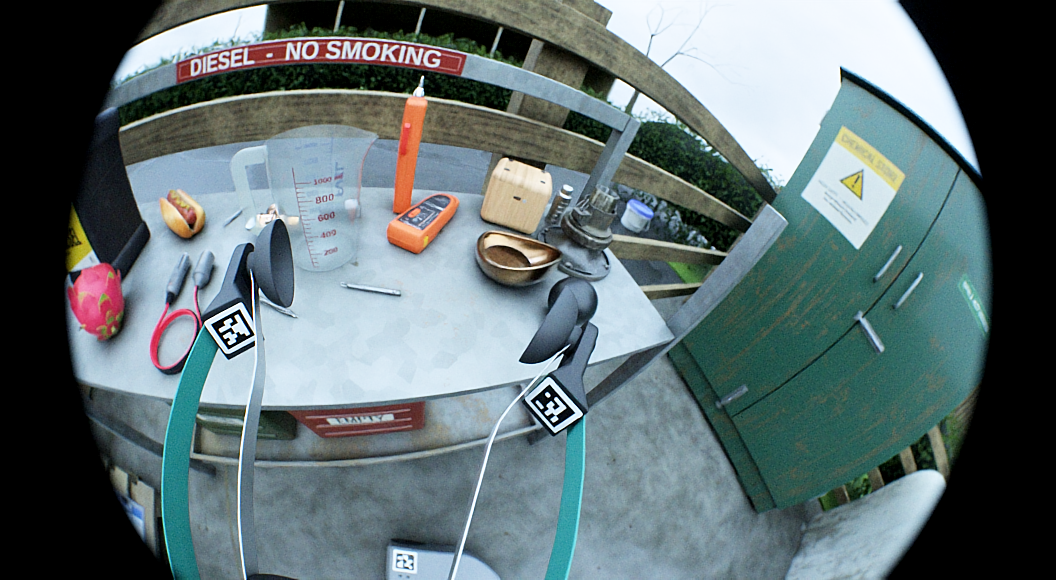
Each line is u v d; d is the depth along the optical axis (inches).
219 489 11.53
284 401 6.17
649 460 38.27
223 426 13.34
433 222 14.16
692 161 100.71
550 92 15.32
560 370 3.51
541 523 26.86
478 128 18.83
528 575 20.72
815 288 28.84
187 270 6.36
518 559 22.25
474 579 15.79
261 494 15.11
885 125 11.44
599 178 22.49
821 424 24.41
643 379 52.09
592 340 4.11
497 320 12.46
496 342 11.55
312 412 16.49
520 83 14.26
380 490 23.57
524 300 14.05
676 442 42.40
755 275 39.54
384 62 10.32
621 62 17.43
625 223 111.46
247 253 2.86
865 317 20.05
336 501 19.99
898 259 14.29
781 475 28.50
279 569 9.44
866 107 13.59
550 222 21.07
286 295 3.69
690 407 50.11
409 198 15.11
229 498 11.76
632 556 24.60
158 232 5.84
